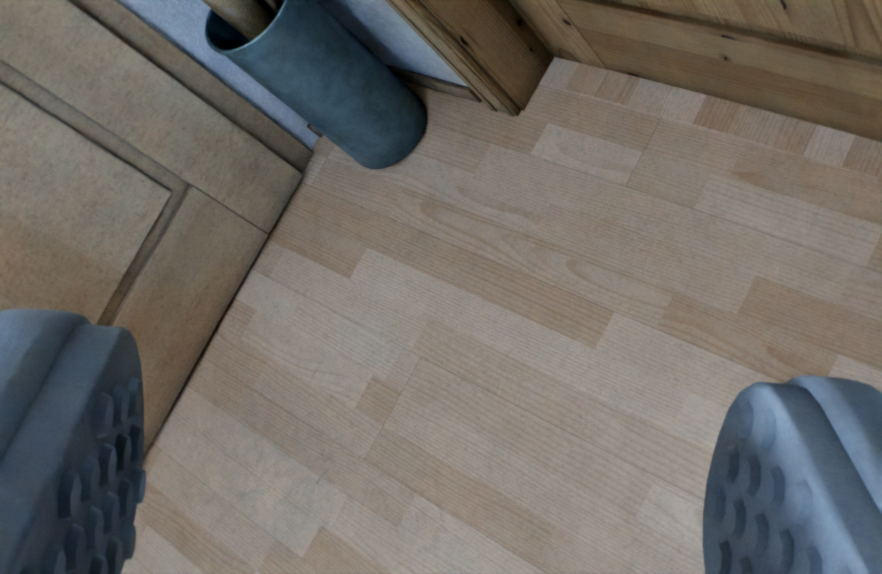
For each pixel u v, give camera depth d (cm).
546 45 182.0
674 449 147.5
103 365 6.9
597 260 165.8
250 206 198.8
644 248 162.3
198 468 192.2
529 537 153.6
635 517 146.5
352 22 187.3
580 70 182.1
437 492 164.5
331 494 174.7
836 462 6.8
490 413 165.1
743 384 145.9
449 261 180.7
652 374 153.6
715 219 157.9
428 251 183.9
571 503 152.3
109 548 7.3
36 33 156.3
